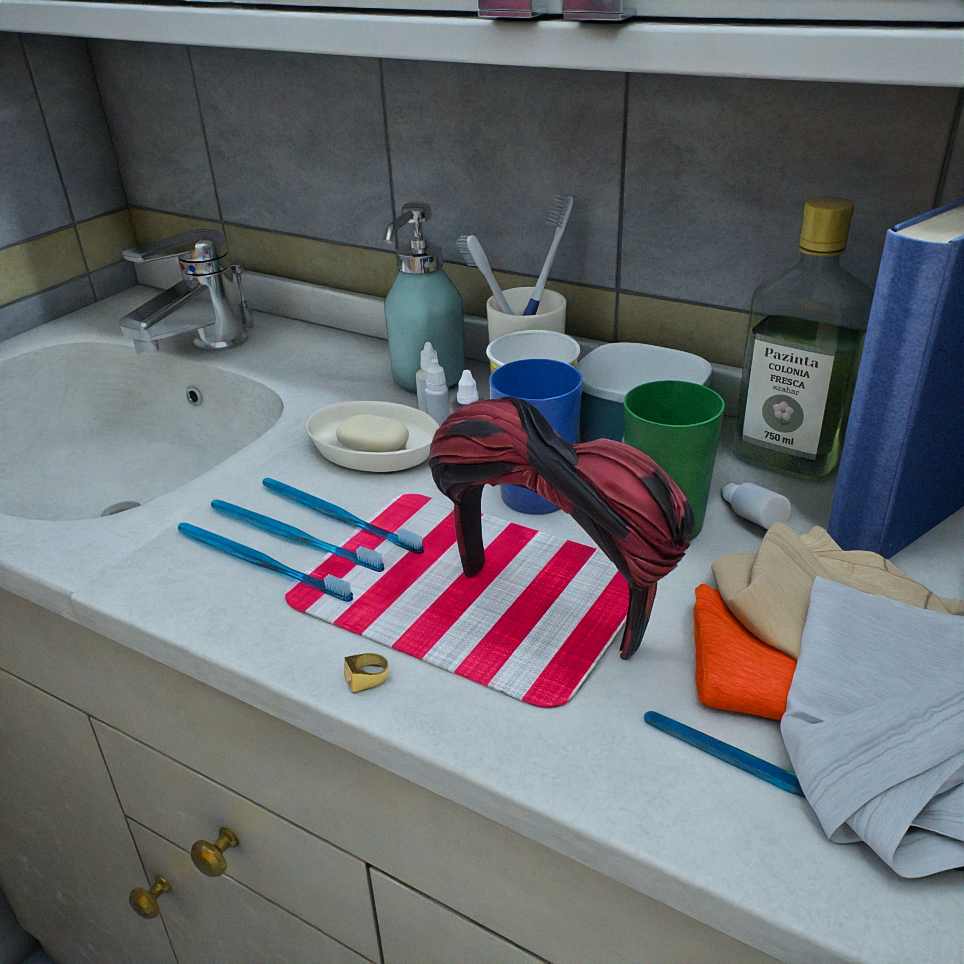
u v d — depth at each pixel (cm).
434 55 67.5
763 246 78.4
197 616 65.3
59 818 100.4
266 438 86.1
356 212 98.9
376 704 57.6
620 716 56.0
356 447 81.0
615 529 52.1
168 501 77.8
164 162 110.1
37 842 108.5
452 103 86.9
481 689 58.3
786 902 45.8
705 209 79.4
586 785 51.9
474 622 63.2
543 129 83.5
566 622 62.8
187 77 102.0
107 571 70.1
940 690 52.3
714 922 47.5
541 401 67.8
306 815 70.3
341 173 97.5
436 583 66.8
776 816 49.8
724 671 55.4
